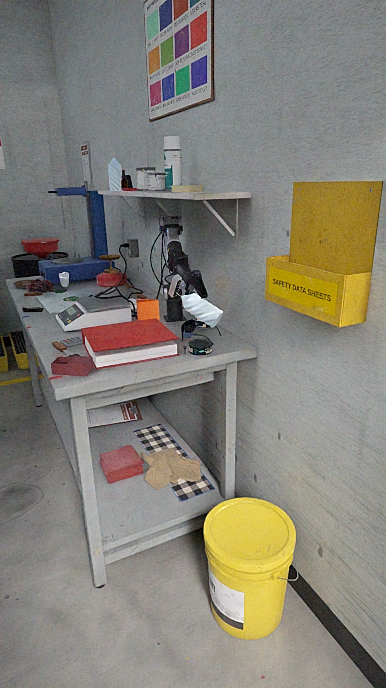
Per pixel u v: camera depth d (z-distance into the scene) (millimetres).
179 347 1583
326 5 1049
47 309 2050
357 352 1157
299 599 1616
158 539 1738
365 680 1349
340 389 1240
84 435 1437
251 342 1626
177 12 1674
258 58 1308
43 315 2000
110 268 2556
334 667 1387
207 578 1709
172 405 2521
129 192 1895
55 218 4038
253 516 1526
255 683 1347
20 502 2137
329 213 1155
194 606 1597
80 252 4045
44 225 4014
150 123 2106
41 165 3849
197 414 2211
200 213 1809
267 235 1422
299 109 1192
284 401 1500
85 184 2611
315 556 1494
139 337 1499
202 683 1350
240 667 1393
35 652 1449
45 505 2115
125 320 1847
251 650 1443
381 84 954
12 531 1959
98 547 1609
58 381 1329
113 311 1811
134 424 2426
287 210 1311
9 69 3528
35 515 2052
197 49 1591
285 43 1196
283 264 1232
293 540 1413
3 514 2061
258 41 1295
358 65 998
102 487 1928
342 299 1052
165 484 1935
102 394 1420
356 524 1278
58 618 1562
